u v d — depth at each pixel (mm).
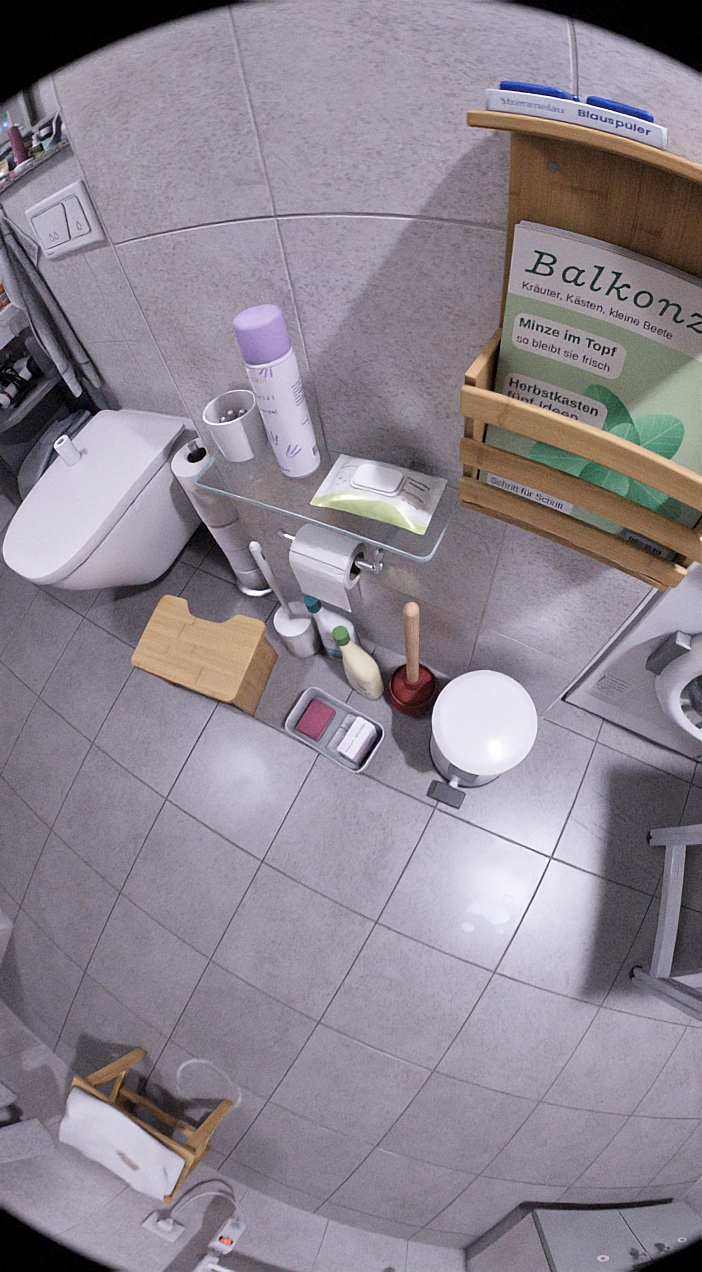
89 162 218
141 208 291
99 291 682
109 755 1156
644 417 289
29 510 927
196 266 365
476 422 343
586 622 665
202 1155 655
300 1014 881
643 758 1038
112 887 1018
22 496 1150
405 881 992
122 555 985
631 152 94
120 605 1333
